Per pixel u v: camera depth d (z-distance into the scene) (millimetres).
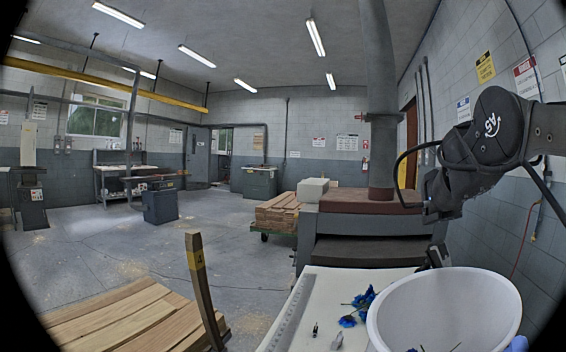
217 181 8899
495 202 1142
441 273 284
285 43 3961
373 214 1103
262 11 2823
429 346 231
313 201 1376
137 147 4605
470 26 1282
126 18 1802
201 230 3388
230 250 2769
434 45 2490
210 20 2940
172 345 494
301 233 1187
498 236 968
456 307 234
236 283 1934
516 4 396
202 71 5365
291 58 4704
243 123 7054
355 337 388
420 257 829
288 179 6808
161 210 3307
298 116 6771
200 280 680
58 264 733
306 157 6688
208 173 7578
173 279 1722
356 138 6339
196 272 667
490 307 147
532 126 73
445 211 281
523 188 744
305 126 6713
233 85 6813
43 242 775
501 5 595
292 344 375
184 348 520
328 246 1064
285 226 2860
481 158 135
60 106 2063
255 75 5895
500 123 105
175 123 6333
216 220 4064
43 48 1011
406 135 5605
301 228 1187
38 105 1338
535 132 69
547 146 57
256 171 6355
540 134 64
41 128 1532
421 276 291
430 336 245
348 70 5204
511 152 96
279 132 6906
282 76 5969
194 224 3633
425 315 274
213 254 2557
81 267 1037
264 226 2946
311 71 5488
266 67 5290
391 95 1090
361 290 642
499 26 769
